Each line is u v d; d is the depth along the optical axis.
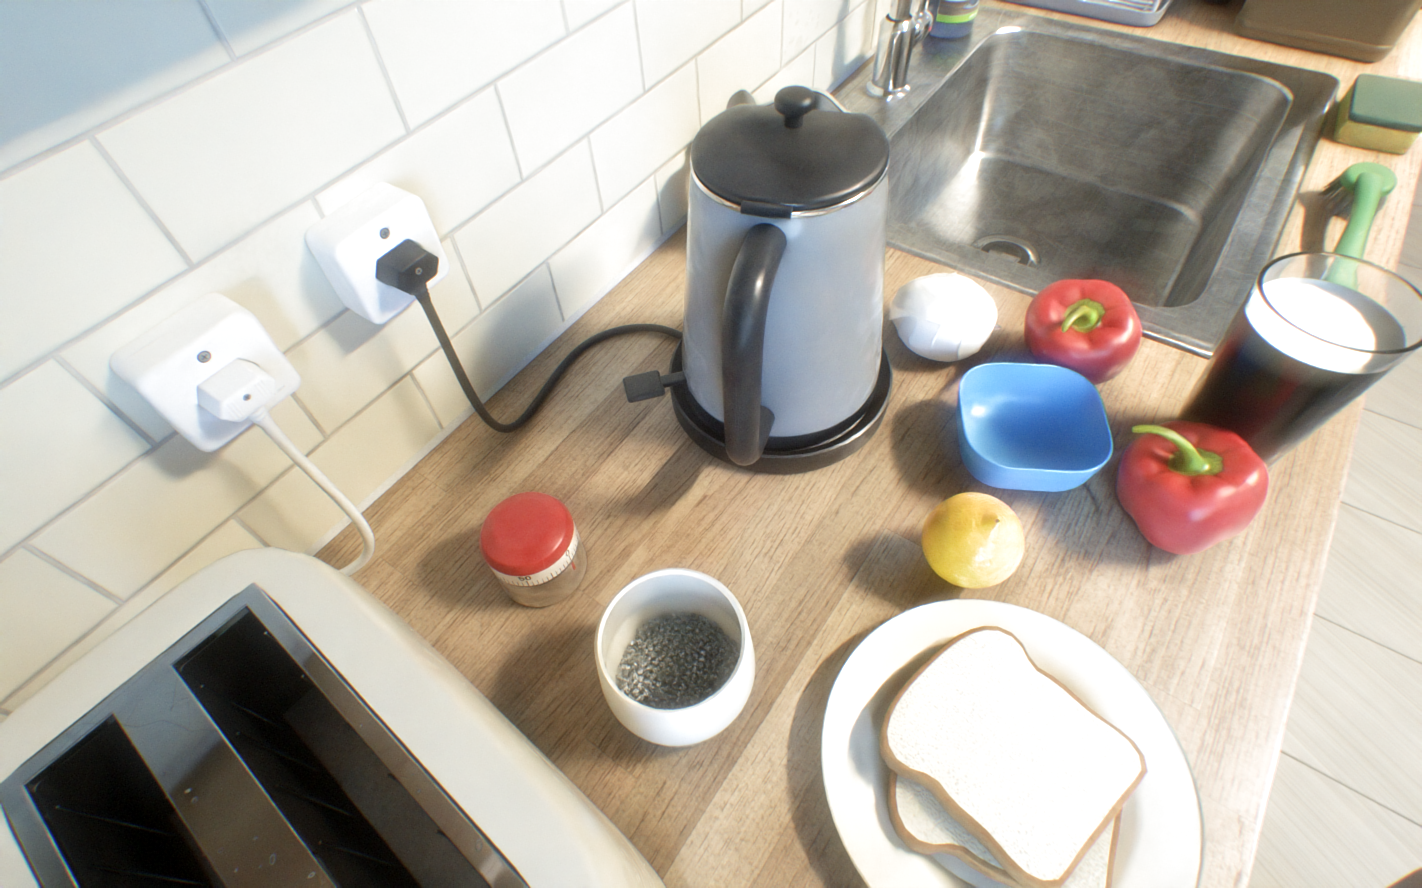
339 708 0.266
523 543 0.453
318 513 0.521
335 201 0.427
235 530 0.471
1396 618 1.349
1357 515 1.482
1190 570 0.477
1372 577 1.401
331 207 0.427
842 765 0.403
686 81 0.649
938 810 0.381
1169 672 0.438
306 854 0.237
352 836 0.291
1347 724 1.244
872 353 0.509
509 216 0.546
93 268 0.343
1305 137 0.755
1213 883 0.372
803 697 0.444
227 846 0.240
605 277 0.679
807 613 0.477
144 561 0.429
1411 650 1.313
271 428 0.407
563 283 0.633
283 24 0.363
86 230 0.334
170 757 0.259
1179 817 0.377
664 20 0.590
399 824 0.306
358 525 0.481
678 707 0.428
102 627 0.426
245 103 0.365
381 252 0.430
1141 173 0.974
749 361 0.390
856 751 0.409
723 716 0.390
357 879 0.253
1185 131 0.914
